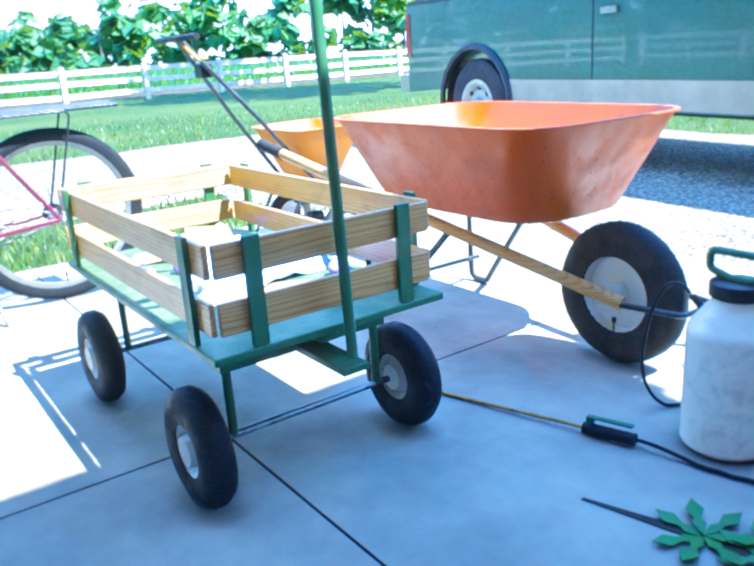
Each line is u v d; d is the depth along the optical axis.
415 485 1.537
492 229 3.637
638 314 1.987
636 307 1.873
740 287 1.472
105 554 1.375
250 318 1.324
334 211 1.346
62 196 1.916
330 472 1.604
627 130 1.936
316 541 1.378
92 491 1.585
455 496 1.491
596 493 1.470
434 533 1.380
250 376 2.117
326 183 1.818
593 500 1.443
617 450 1.620
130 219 1.535
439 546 1.343
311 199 1.892
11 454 1.759
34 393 2.090
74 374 2.205
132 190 2.100
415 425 1.749
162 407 1.958
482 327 2.379
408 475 1.575
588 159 1.906
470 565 1.288
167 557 1.357
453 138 1.956
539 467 1.574
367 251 1.739
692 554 1.259
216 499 1.413
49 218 2.856
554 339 2.247
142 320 2.640
